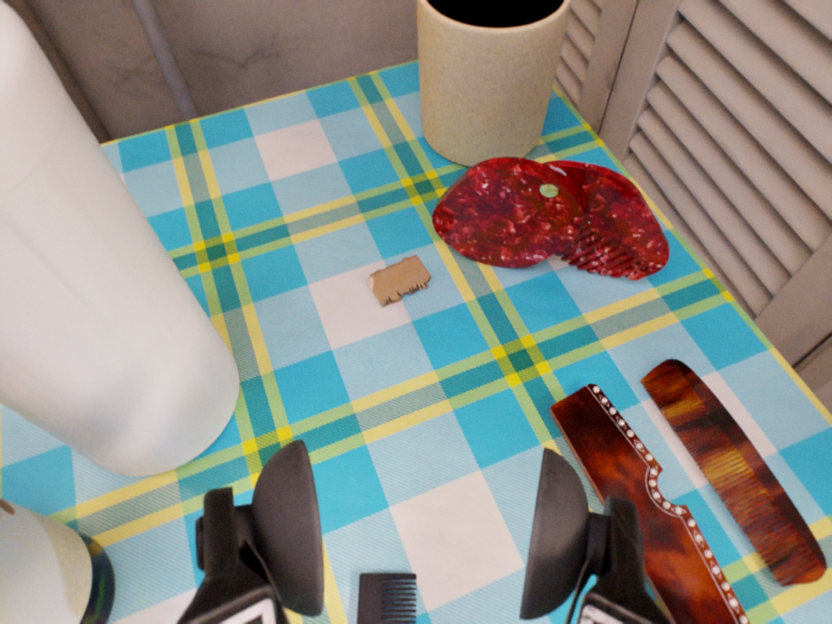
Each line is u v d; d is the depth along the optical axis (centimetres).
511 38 30.5
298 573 12.2
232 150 40.3
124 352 20.7
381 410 29.8
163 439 25.6
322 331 32.4
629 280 33.8
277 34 87.5
